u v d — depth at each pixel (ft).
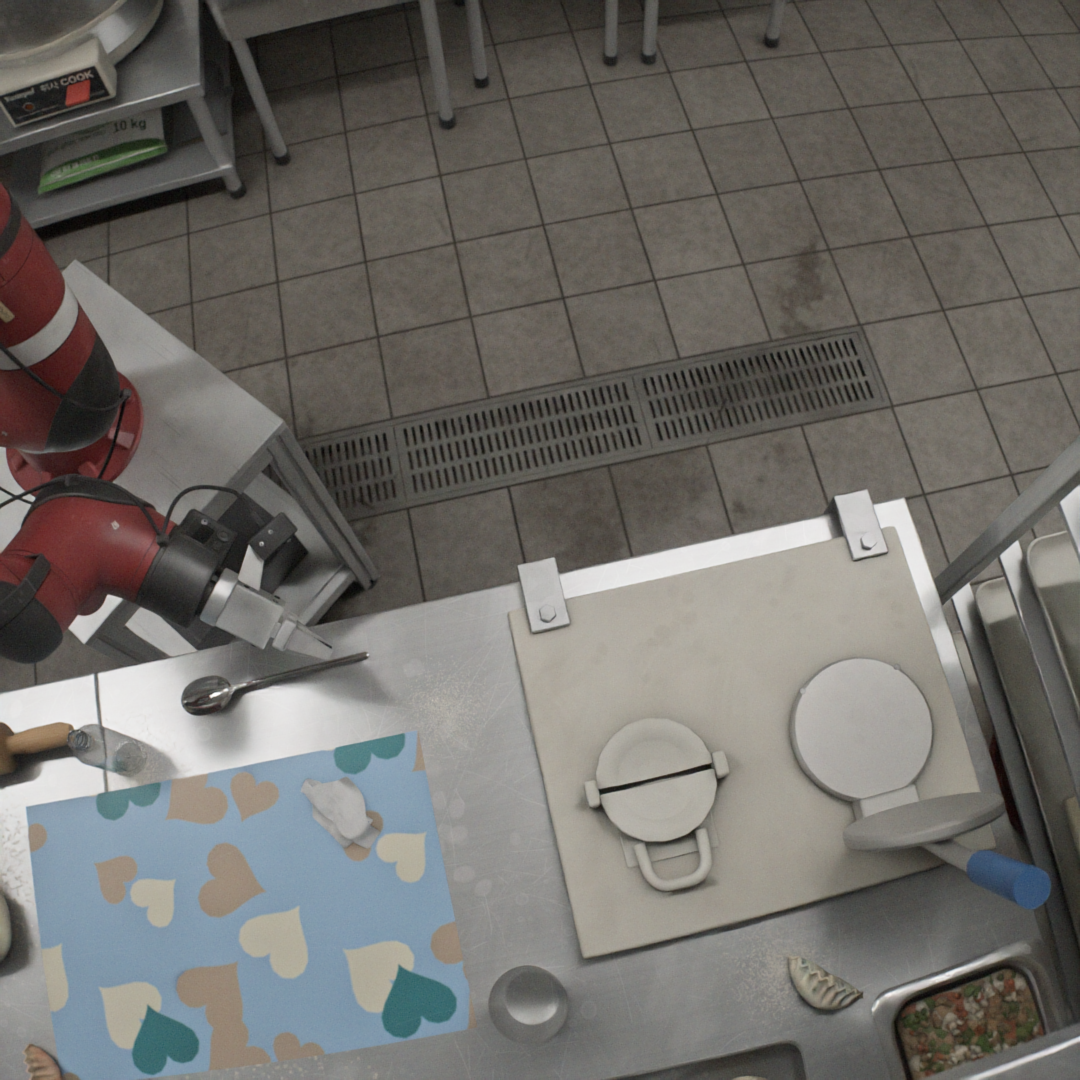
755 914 2.976
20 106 5.962
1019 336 6.879
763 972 2.975
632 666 3.253
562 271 7.133
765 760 3.137
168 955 3.023
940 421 6.660
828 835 3.050
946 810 2.659
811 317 6.957
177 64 6.297
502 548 6.435
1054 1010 2.601
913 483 6.510
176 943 3.037
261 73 7.942
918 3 8.084
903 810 2.847
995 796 2.655
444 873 3.104
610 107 7.668
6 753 3.143
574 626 3.303
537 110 7.675
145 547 2.770
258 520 2.932
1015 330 6.896
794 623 3.285
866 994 2.937
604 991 2.971
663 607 3.317
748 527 6.439
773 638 3.270
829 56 7.839
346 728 3.273
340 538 5.500
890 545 3.367
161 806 3.190
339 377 6.891
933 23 7.994
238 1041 2.929
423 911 3.064
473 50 7.389
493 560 6.409
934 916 3.010
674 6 8.070
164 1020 2.951
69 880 3.107
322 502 5.069
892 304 6.985
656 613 3.310
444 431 6.964
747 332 6.924
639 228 7.250
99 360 3.018
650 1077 2.850
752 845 3.048
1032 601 3.319
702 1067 2.858
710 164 7.443
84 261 7.340
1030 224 7.222
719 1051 2.896
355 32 8.066
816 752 3.088
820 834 3.052
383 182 7.469
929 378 6.774
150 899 3.086
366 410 6.797
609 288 7.080
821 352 6.864
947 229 7.206
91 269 7.303
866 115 7.605
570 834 3.077
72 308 2.813
